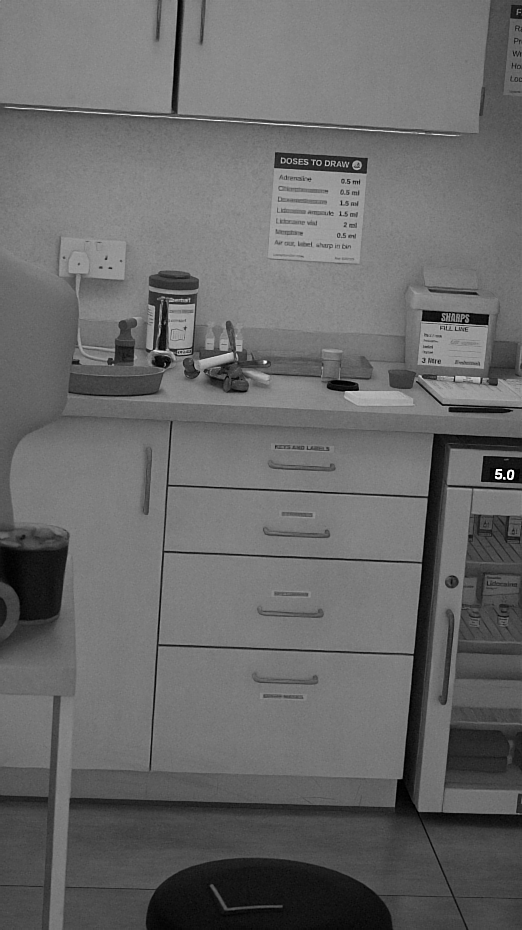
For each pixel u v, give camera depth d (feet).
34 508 14.308
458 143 15.905
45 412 9.548
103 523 14.376
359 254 16.020
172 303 15.467
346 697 14.822
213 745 14.813
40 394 9.499
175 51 15.084
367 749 14.925
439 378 15.372
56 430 14.200
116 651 14.591
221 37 14.526
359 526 14.546
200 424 14.281
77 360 14.785
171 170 15.755
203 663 14.669
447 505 14.520
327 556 14.574
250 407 14.202
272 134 15.763
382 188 15.930
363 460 14.442
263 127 15.745
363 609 14.686
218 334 16.003
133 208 15.793
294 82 14.642
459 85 14.750
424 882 14.134
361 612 14.689
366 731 14.894
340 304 16.103
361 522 14.541
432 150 15.899
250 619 14.627
